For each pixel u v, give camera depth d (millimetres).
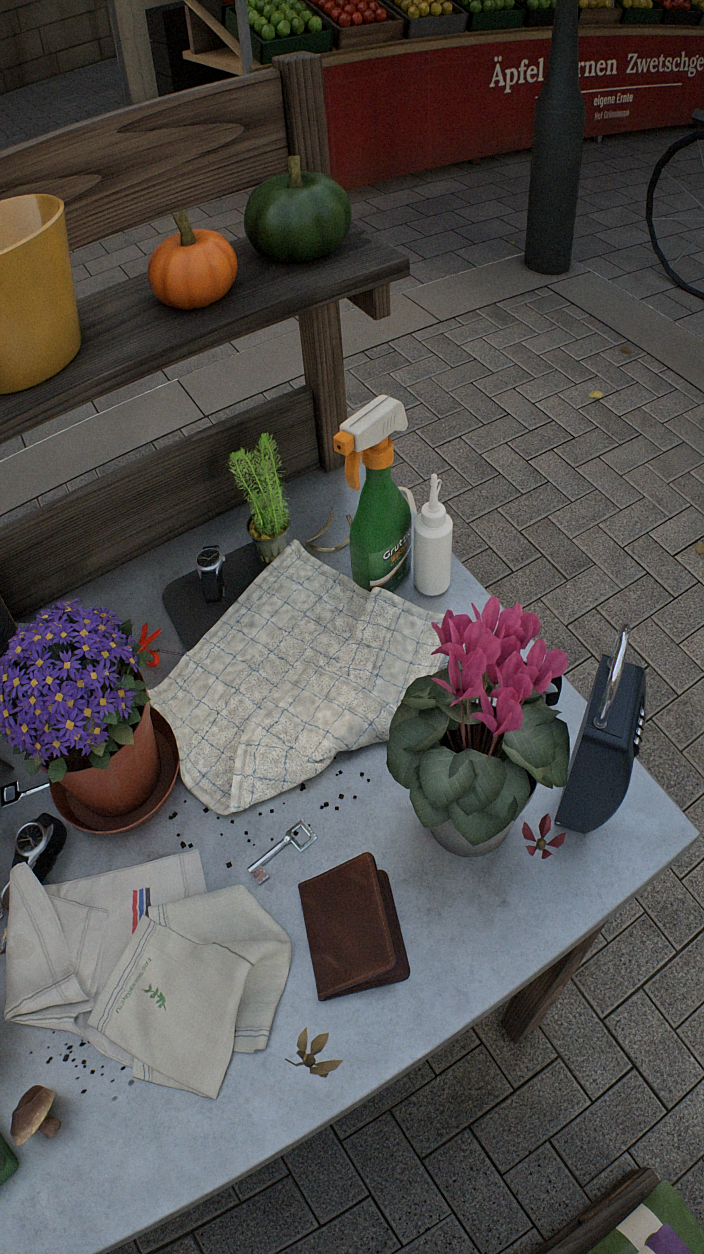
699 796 1639
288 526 871
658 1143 1205
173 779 717
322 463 1006
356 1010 603
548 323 2865
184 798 730
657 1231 889
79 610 603
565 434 2426
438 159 3788
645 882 657
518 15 3411
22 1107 519
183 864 685
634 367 2668
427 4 3166
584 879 662
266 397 2626
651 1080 1278
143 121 601
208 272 593
